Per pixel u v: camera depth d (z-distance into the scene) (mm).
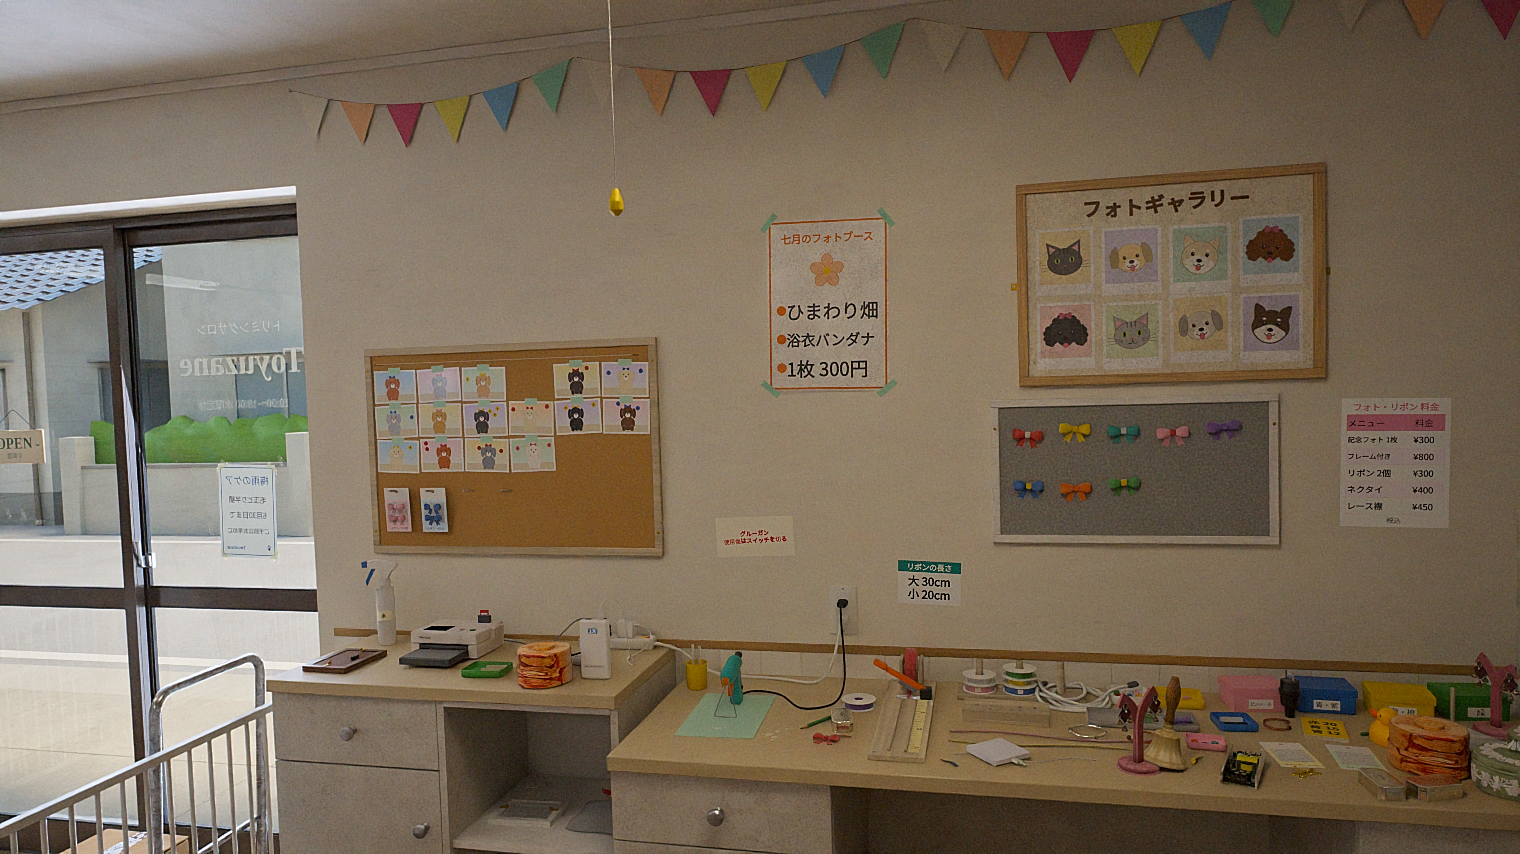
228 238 2952
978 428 2239
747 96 2323
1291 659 2110
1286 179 2059
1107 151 2143
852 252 2283
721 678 2082
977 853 2262
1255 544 2116
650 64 2374
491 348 2495
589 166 2424
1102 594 2196
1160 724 1927
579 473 2463
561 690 2086
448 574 2576
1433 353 2018
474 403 2520
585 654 2159
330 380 2627
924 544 2282
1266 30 2058
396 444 2579
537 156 2455
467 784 2240
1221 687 2091
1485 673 1887
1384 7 2005
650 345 2395
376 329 2587
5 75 2592
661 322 2402
